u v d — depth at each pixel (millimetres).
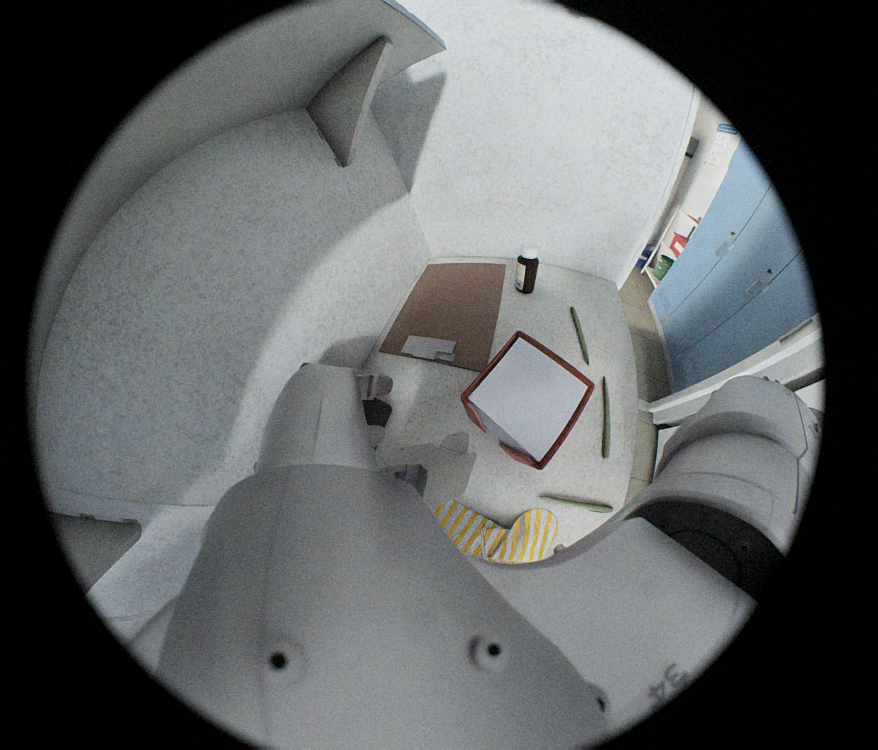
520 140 96
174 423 69
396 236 316
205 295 83
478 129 101
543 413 130
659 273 585
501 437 185
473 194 242
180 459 72
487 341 282
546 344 246
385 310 378
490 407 149
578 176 104
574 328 235
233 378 140
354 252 248
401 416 287
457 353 293
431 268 419
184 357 78
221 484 122
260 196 80
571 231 212
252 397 170
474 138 120
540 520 156
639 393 651
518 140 97
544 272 299
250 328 148
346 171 146
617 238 153
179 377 75
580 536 124
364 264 279
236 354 139
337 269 235
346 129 72
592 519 127
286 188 99
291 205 120
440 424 260
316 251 189
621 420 157
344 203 181
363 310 321
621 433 151
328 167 120
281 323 186
